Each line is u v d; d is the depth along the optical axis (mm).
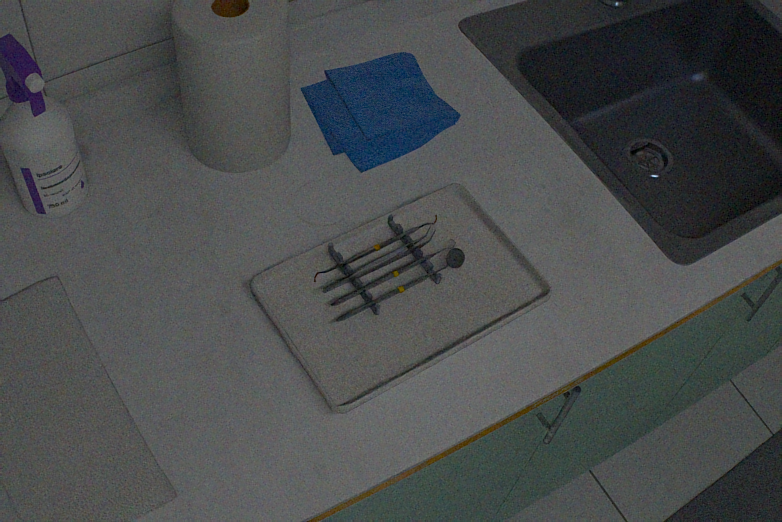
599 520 1725
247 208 999
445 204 1020
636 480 1783
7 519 754
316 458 825
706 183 1358
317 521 809
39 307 885
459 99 1134
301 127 1082
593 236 1015
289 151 1056
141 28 1000
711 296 977
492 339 920
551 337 927
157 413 838
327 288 919
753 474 1798
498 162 1072
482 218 1008
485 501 1361
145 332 891
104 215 977
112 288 919
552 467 1440
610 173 1075
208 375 868
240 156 1004
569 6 1279
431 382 884
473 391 882
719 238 1028
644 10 1295
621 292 970
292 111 1097
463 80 1157
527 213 1027
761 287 1278
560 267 984
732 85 1456
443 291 947
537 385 891
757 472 1801
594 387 1151
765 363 1983
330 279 945
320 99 1104
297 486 806
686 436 1853
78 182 954
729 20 1397
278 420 845
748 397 1923
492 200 1035
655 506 1749
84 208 981
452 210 1016
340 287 940
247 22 880
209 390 858
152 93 1069
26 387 829
